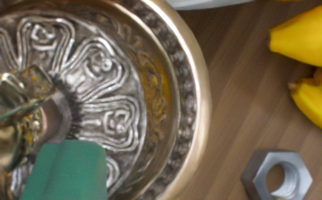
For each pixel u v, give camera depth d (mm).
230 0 291
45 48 189
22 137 135
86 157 127
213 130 407
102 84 189
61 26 191
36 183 118
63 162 124
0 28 192
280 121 420
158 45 229
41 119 160
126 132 192
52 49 189
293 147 423
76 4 221
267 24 414
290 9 418
